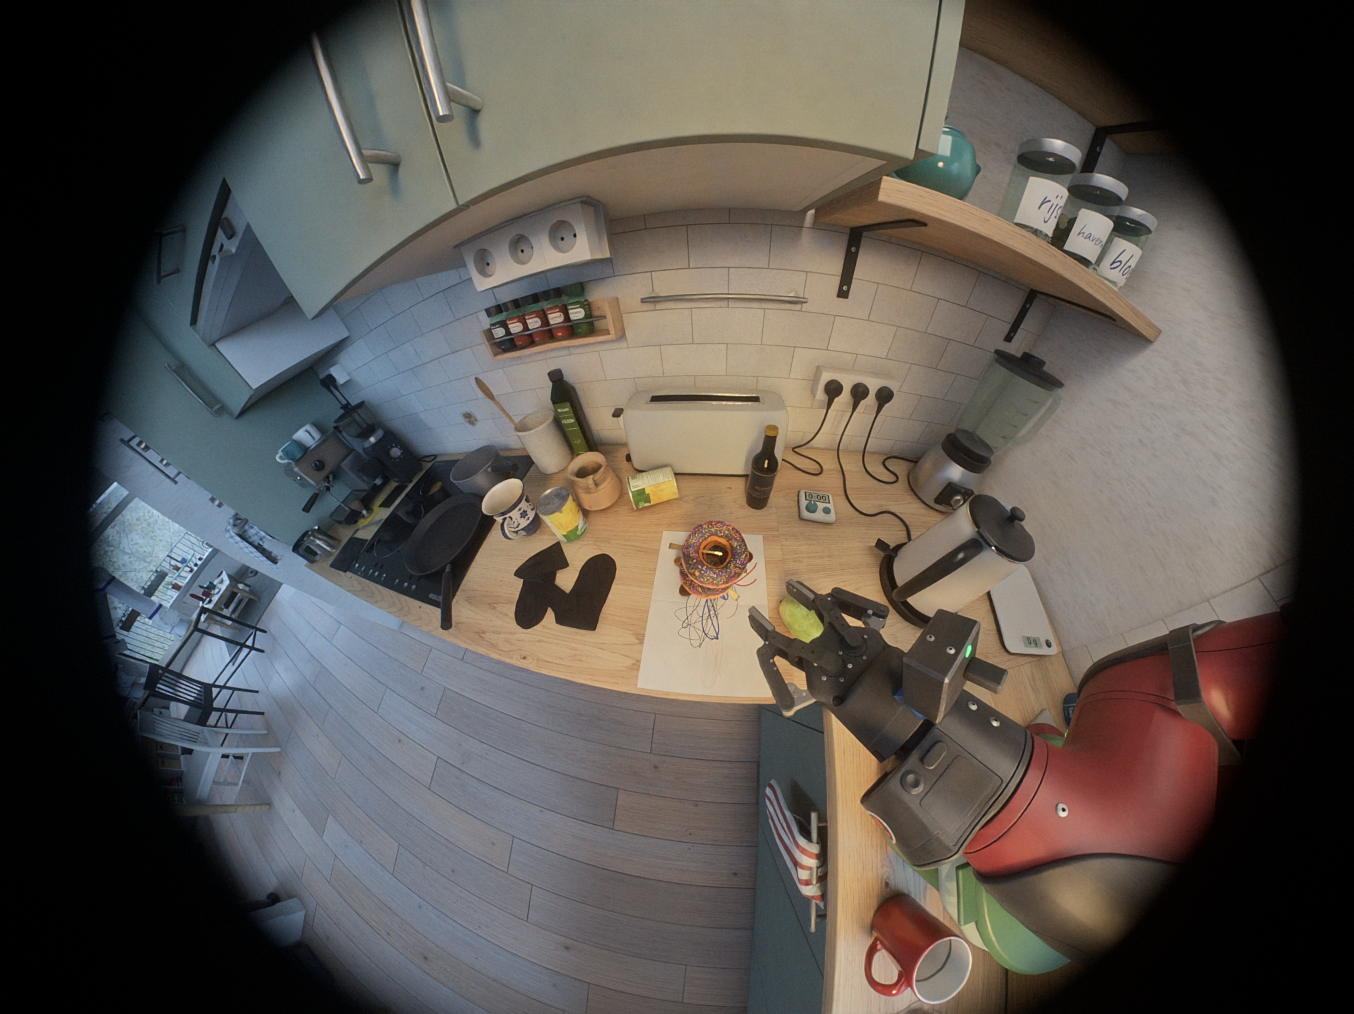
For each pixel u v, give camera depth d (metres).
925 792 0.071
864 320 0.401
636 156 0.114
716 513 0.544
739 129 0.080
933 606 0.318
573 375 0.555
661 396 0.531
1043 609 0.303
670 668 0.352
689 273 0.379
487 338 0.422
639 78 0.056
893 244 0.283
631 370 0.544
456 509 0.577
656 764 0.825
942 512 0.510
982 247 0.165
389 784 0.571
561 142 0.082
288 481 0.405
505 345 0.443
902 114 0.053
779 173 0.148
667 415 0.489
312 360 0.363
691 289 0.402
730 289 0.397
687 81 0.059
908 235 0.236
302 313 0.243
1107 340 0.165
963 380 0.440
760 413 0.471
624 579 0.453
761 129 0.078
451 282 0.353
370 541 0.516
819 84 0.052
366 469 0.535
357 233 0.088
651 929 0.379
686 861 0.566
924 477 0.511
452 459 0.762
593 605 0.416
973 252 0.200
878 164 0.098
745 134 0.082
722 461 0.569
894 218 0.180
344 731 0.659
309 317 0.126
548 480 0.642
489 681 1.013
